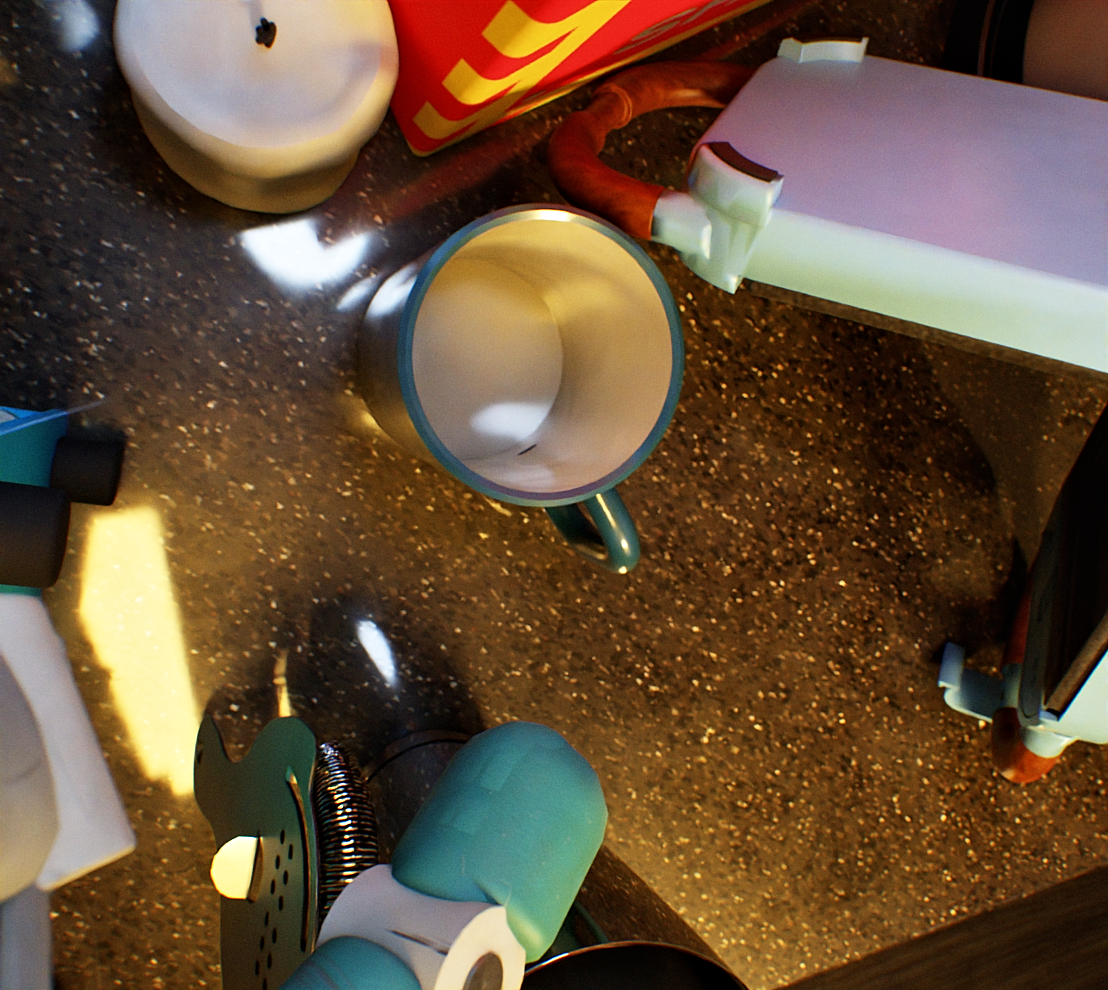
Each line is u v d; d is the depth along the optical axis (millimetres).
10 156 308
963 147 301
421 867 107
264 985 251
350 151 279
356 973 96
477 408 359
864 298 270
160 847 346
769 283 278
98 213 317
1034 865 480
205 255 329
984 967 1697
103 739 336
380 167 344
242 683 348
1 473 226
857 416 419
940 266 258
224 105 259
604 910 222
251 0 264
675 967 222
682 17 301
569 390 357
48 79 309
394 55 280
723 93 362
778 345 403
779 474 410
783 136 301
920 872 458
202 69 258
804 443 412
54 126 311
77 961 341
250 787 283
